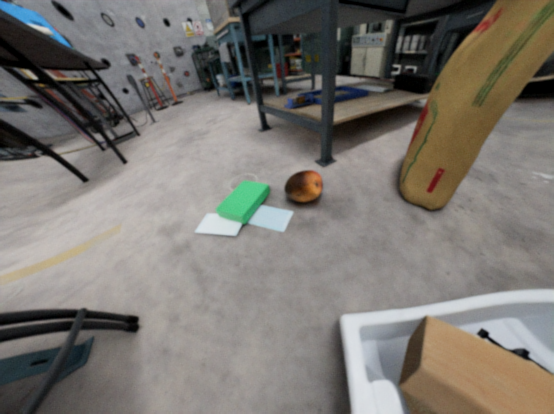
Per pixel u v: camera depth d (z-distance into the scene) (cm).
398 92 108.8
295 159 87.3
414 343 22.3
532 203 53.3
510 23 25.7
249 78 174.1
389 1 52.0
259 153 96.0
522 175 65.6
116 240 59.1
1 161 166.3
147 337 35.4
